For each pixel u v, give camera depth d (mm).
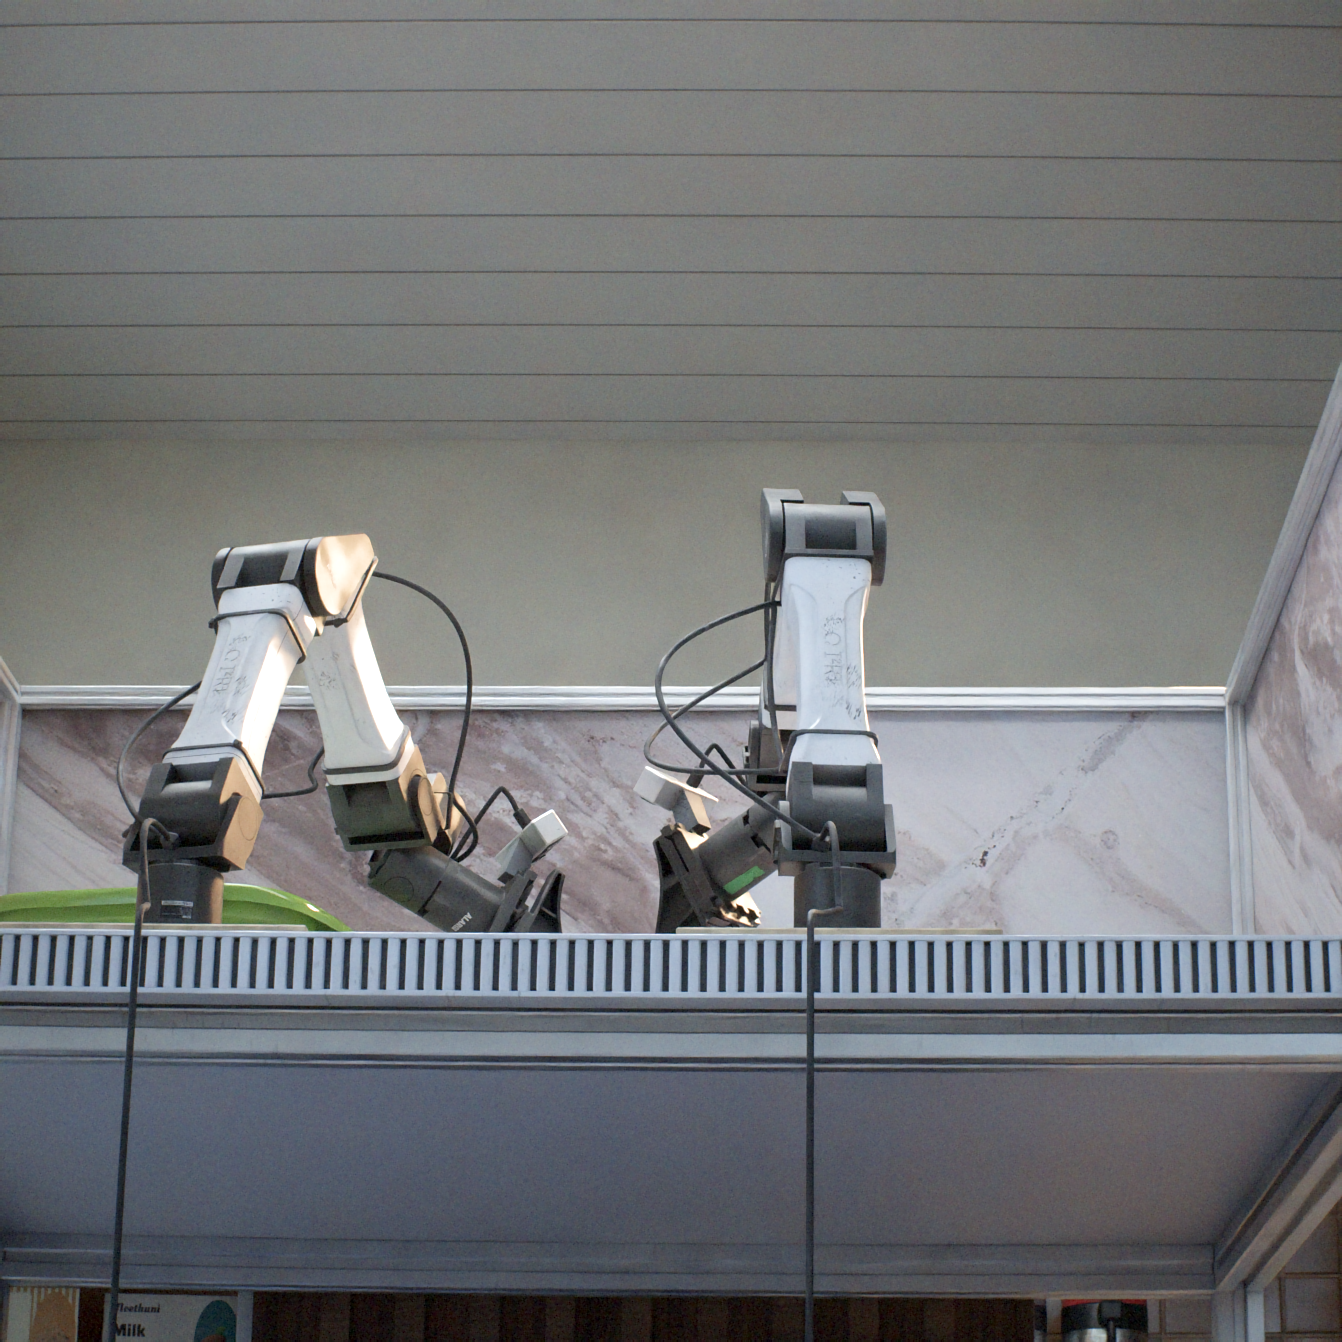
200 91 4959
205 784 2371
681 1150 2687
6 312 5684
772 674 2488
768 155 5127
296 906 2591
